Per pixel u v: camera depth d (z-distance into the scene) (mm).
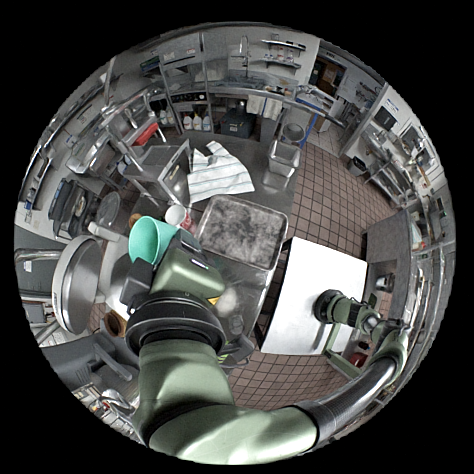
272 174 603
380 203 1593
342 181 1631
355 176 1676
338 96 1367
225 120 1418
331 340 409
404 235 632
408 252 549
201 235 543
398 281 616
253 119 1528
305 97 875
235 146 642
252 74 853
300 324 512
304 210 1513
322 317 474
